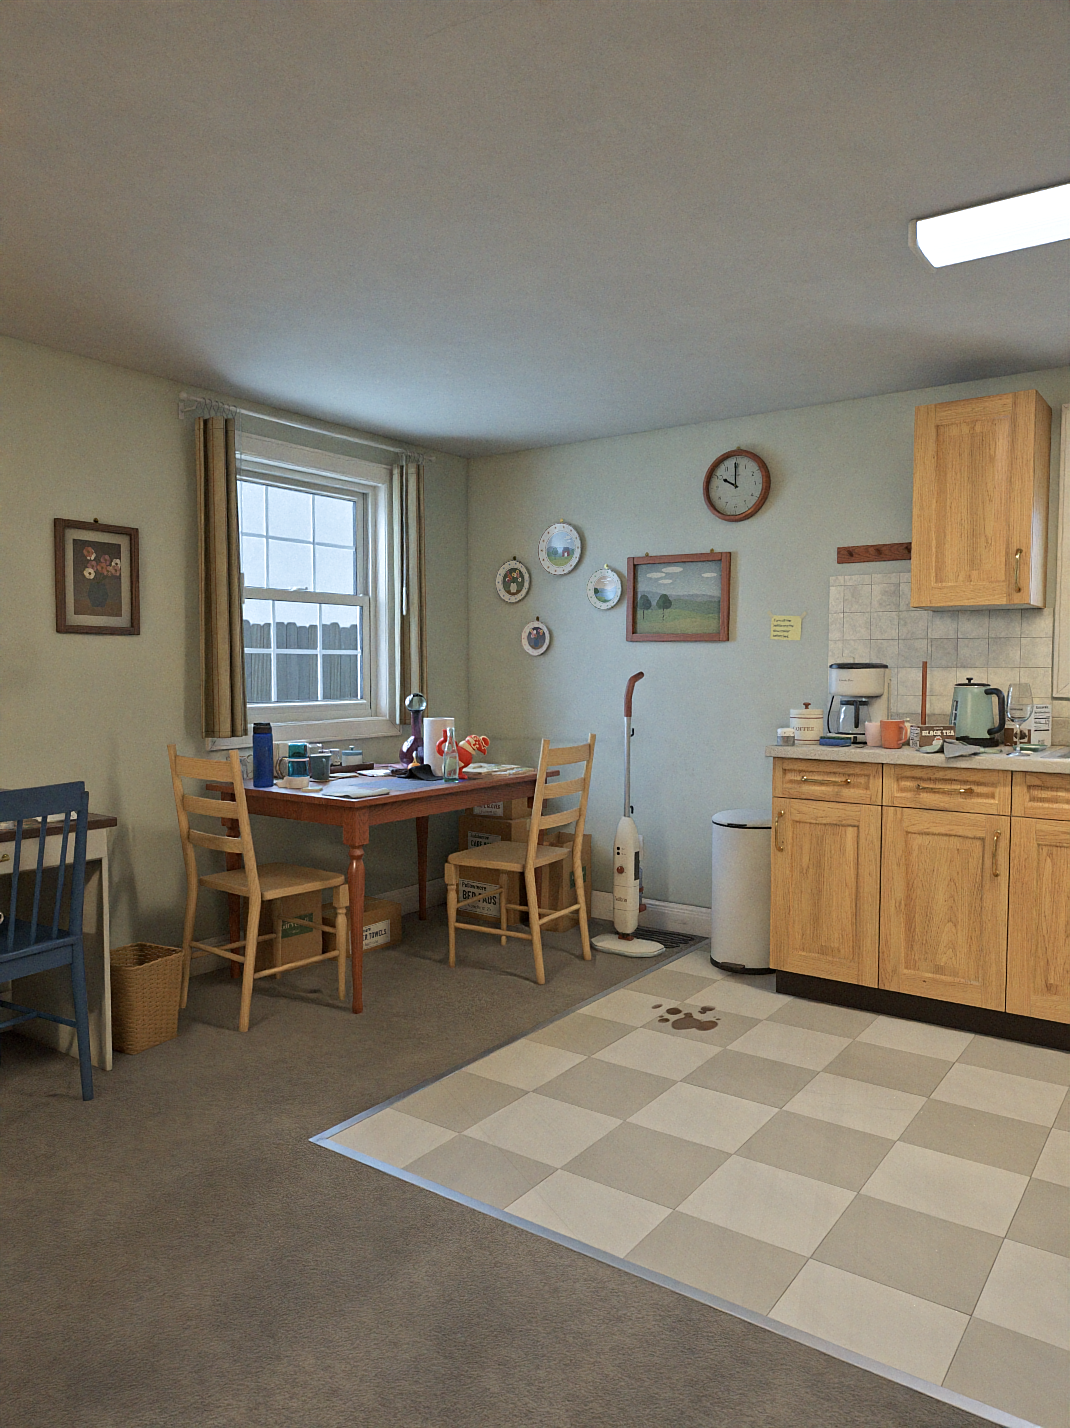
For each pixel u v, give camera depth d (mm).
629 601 4509
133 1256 2005
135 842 3606
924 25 1628
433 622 4880
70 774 3398
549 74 1765
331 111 1884
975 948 3172
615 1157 2412
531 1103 2709
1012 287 2754
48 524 3306
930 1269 1966
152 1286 1908
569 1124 2586
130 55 1712
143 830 3630
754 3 1575
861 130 1948
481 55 1711
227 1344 1746
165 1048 3093
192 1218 2143
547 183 2164
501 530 4945
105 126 1938
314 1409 1594
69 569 3363
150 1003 3073
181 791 3417
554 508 4755
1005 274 2662
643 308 2920
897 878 3298
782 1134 2532
